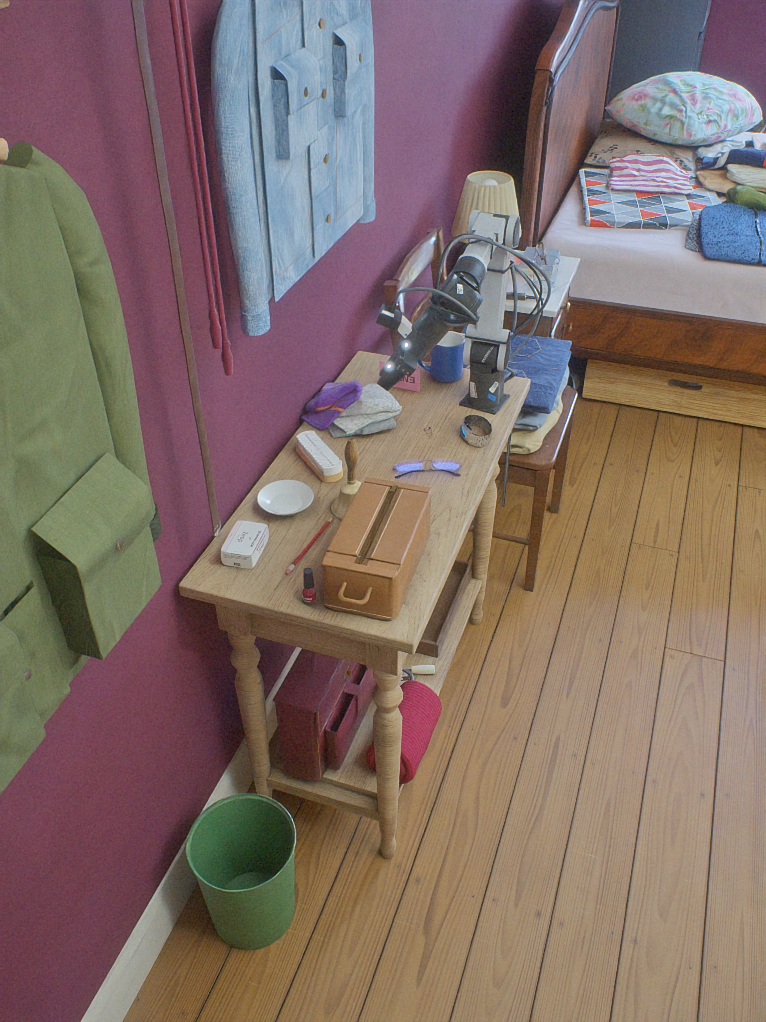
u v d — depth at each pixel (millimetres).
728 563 2770
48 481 1058
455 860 2006
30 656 1077
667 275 3082
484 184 2668
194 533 1652
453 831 2062
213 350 1580
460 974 1813
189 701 1777
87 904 1552
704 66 4778
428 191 2615
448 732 2279
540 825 2073
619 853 2017
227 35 1292
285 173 1526
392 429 1978
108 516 1107
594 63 3711
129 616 1206
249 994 1785
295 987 1795
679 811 2099
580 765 2199
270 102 1423
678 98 3717
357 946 1858
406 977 1809
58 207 996
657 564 2768
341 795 1950
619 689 2384
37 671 1097
